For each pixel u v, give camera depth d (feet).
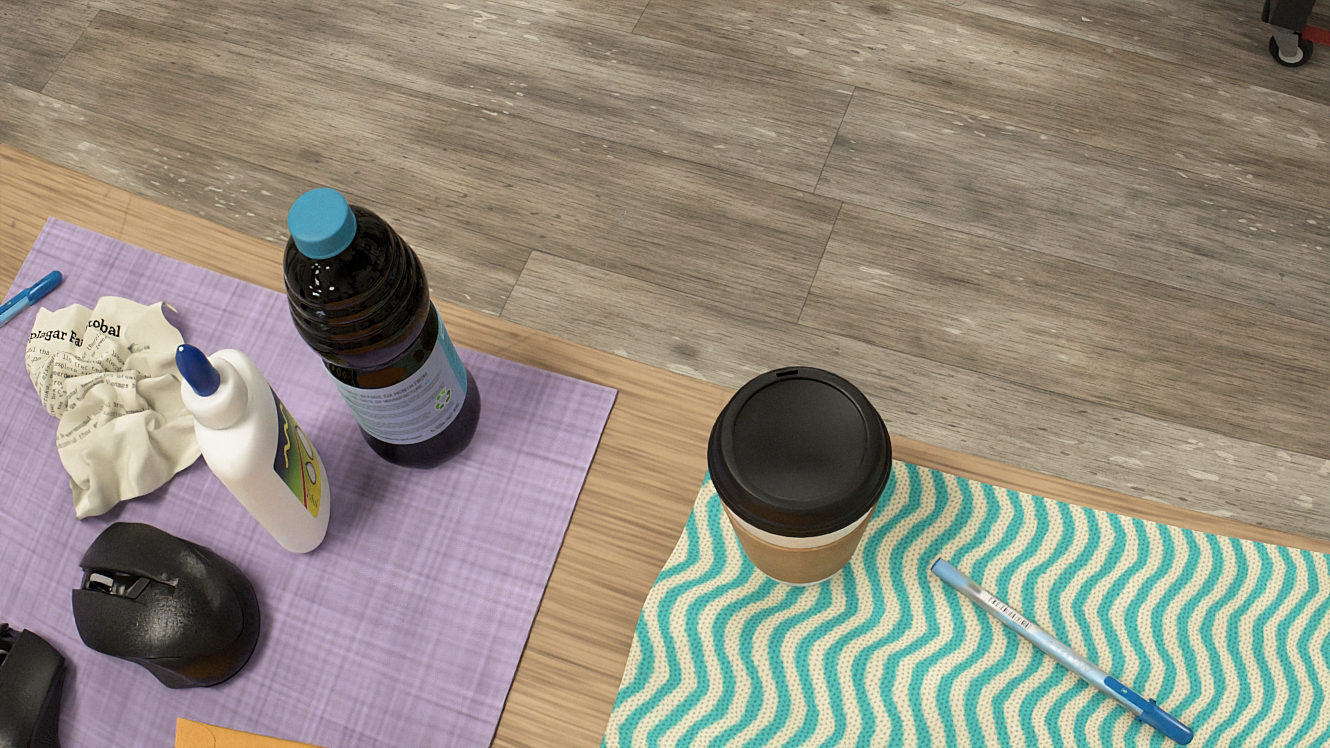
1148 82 5.646
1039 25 5.814
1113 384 4.773
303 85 5.472
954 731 1.611
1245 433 4.664
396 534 1.762
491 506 1.799
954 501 1.844
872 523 1.820
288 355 1.921
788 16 5.784
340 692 1.611
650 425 1.899
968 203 5.228
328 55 5.579
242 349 1.921
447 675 1.643
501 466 1.837
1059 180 5.313
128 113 5.352
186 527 1.733
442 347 1.674
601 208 5.147
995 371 4.791
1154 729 1.643
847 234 5.120
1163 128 5.497
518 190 5.182
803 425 1.526
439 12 5.746
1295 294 5.029
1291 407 4.731
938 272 5.034
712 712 1.642
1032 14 5.852
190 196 5.095
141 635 1.516
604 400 1.910
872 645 1.678
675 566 1.749
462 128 5.357
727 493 1.496
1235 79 5.683
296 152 5.253
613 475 1.848
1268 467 4.583
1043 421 4.676
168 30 5.660
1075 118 5.507
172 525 1.732
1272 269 5.096
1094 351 4.853
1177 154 5.418
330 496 1.787
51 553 1.676
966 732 1.609
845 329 4.872
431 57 5.584
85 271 1.986
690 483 1.847
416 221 5.073
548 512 1.800
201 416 1.454
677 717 1.637
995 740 1.603
